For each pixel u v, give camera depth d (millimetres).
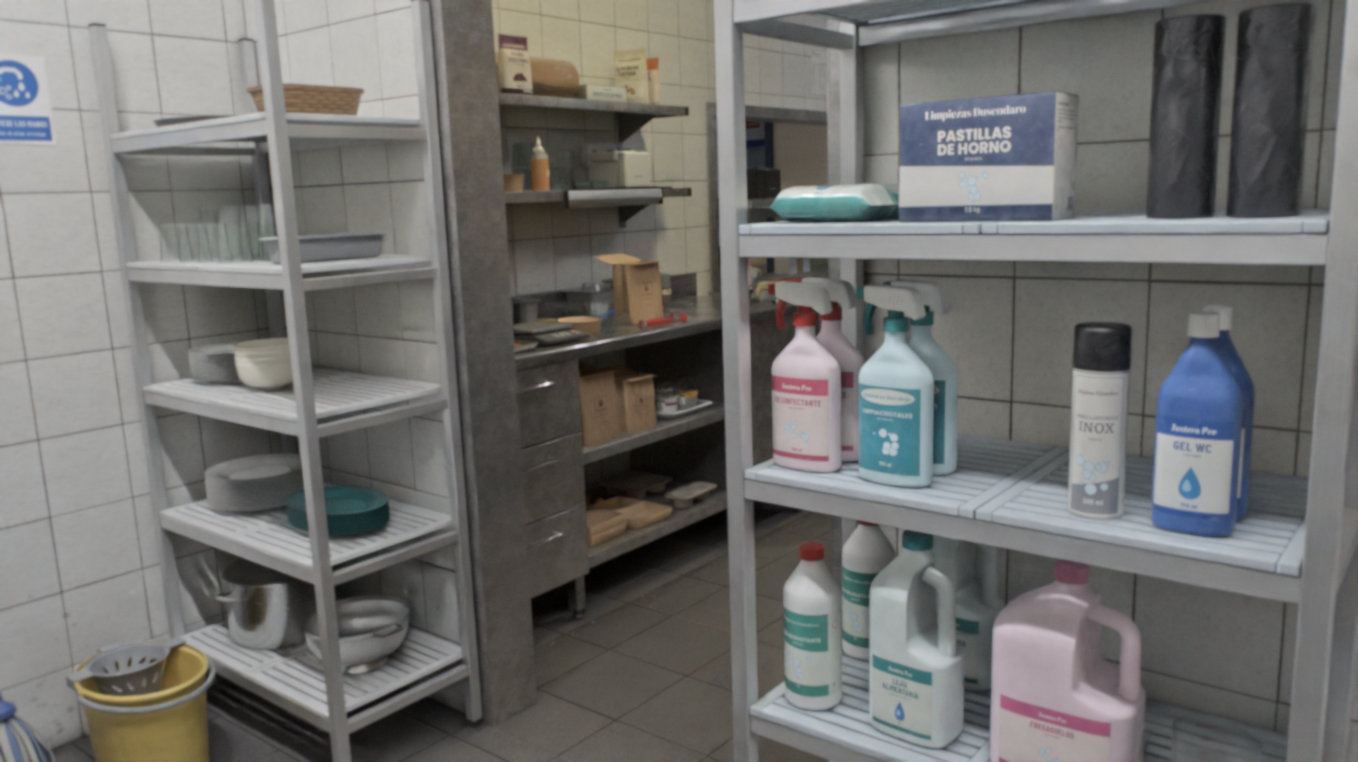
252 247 2908
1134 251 1125
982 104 1239
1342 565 1140
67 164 2517
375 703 2791
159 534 2730
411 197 2503
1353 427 1315
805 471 1494
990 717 1530
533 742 2562
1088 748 1297
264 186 2868
